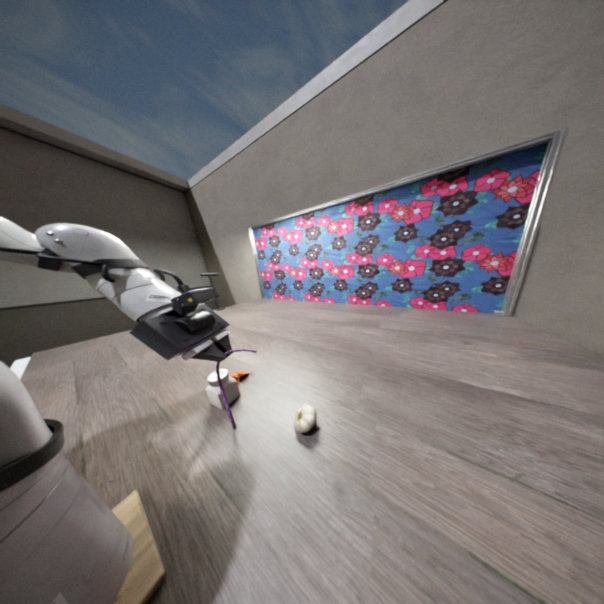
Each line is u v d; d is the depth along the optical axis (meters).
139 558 0.146
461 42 0.677
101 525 0.129
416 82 0.775
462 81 0.705
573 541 0.147
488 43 0.646
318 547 0.151
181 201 2.018
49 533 0.102
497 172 0.662
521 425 0.252
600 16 0.528
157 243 1.836
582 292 0.709
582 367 0.376
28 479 0.095
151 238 1.789
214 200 1.801
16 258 0.194
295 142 1.153
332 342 0.578
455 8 0.660
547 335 0.541
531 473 0.195
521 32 0.604
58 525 0.106
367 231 0.987
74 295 1.374
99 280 0.202
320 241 1.173
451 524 0.160
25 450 0.095
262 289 1.669
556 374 0.358
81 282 1.402
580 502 0.170
